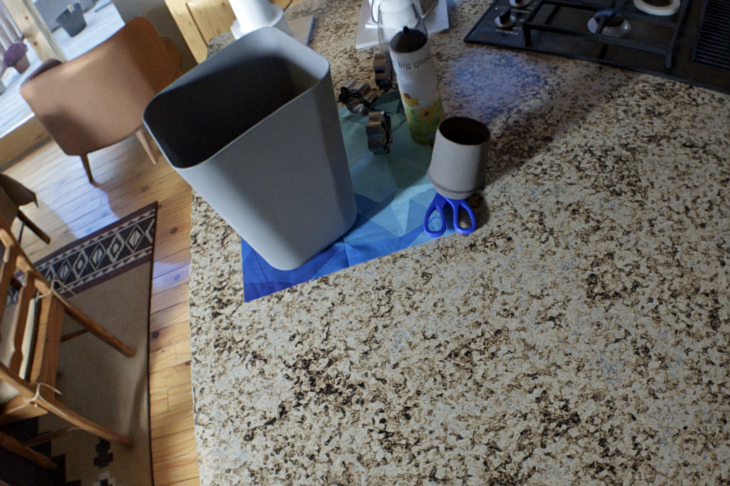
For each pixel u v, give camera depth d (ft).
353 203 2.830
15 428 6.253
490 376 2.459
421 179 3.081
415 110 2.995
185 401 6.097
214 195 2.160
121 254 7.471
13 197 5.686
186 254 7.237
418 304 2.692
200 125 2.570
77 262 7.606
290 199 2.448
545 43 3.530
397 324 2.655
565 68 3.405
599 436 2.252
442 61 3.614
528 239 2.781
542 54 3.510
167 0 7.035
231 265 3.001
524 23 3.452
